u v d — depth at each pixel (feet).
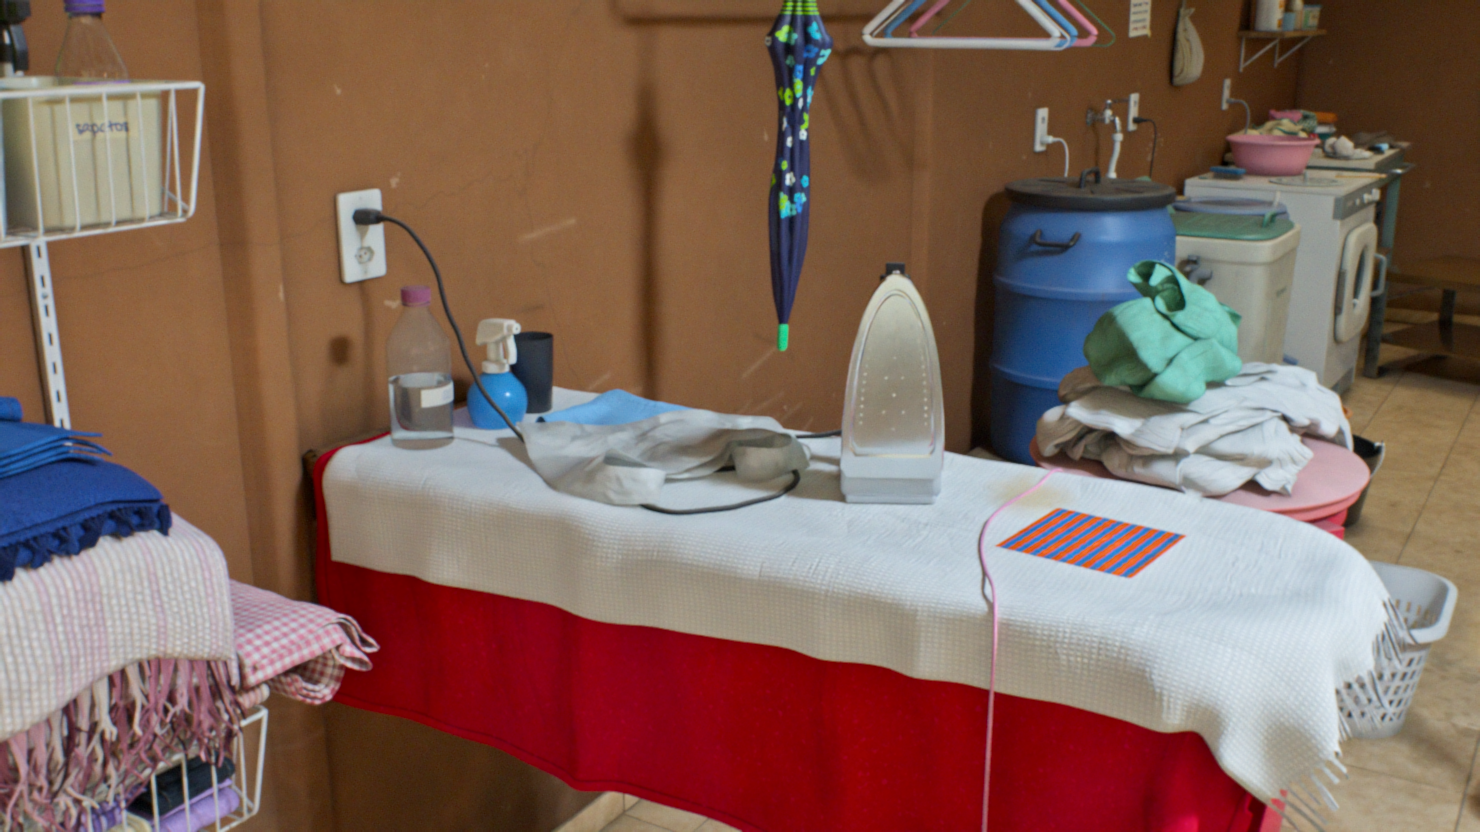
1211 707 4.179
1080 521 5.278
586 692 5.516
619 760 5.562
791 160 7.300
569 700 5.573
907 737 4.888
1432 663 10.829
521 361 6.606
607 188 7.838
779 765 5.175
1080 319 11.622
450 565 5.728
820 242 9.987
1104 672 4.354
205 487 5.837
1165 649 4.269
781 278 7.483
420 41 6.503
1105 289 11.527
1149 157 16.362
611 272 7.976
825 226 10.016
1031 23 12.744
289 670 5.362
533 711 5.762
